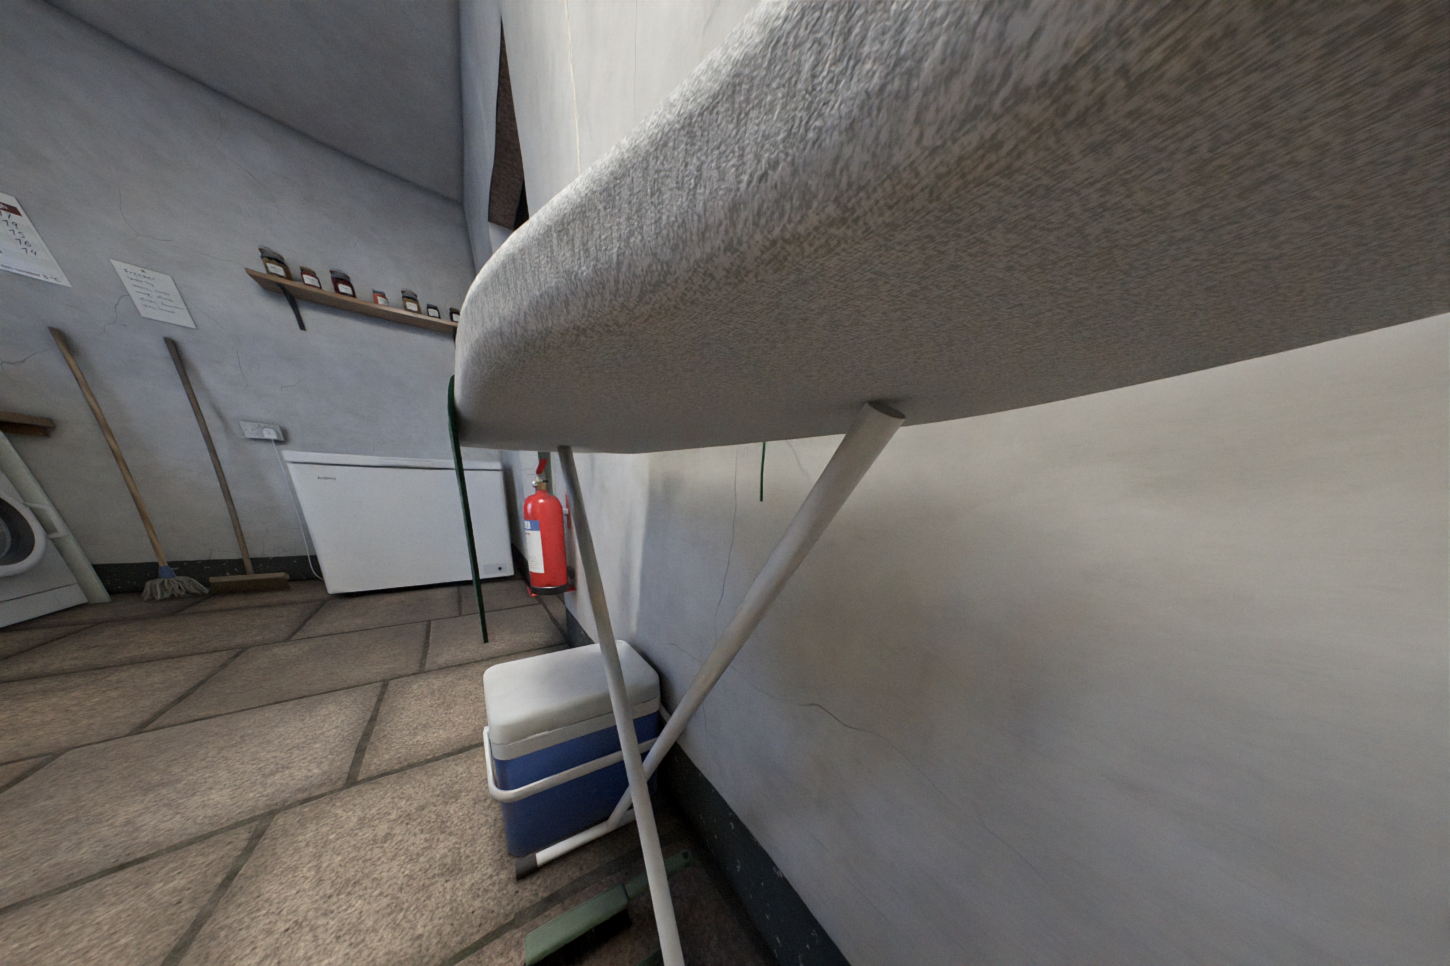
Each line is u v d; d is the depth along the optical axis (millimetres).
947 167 56
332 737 1185
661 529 824
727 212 70
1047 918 331
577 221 91
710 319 95
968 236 68
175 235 2288
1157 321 118
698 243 75
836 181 60
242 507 2585
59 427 2284
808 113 59
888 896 448
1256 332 142
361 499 2307
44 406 2253
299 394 2569
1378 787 224
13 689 1519
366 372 2679
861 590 421
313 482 2199
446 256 2732
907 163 56
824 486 233
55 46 2124
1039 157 54
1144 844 280
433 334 2789
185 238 2300
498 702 767
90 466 2342
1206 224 75
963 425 322
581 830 871
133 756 1160
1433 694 212
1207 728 252
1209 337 140
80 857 903
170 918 772
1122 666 270
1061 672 293
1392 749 220
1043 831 320
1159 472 250
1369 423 212
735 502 593
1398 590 213
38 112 2126
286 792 1001
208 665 1627
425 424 2886
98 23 2122
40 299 2194
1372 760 223
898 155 56
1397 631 214
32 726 1319
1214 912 267
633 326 100
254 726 1248
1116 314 109
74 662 1685
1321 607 223
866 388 173
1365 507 214
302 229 2444
